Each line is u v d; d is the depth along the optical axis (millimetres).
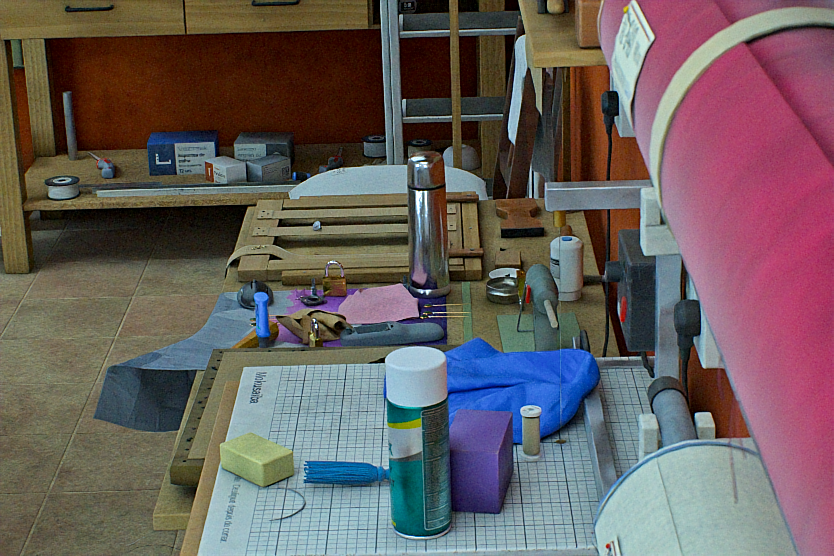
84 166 5673
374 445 2111
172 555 3735
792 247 603
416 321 3116
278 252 3423
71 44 5774
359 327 3037
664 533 1094
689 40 872
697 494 1119
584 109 4046
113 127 5861
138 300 5136
